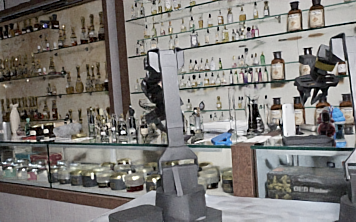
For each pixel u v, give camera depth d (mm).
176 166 923
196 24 2961
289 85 2583
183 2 3013
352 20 2333
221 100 2886
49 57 3991
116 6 3067
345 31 2360
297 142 1151
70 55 3803
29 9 3699
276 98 2435
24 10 3745
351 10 2332
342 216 741
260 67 2691
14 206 1981
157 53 966
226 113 2870
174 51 969
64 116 3924
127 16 3065
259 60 2691
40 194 1837
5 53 4439
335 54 828
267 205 1015
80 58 3724
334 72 2414
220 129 1626
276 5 2593
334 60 875
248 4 2707
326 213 919
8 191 1994
